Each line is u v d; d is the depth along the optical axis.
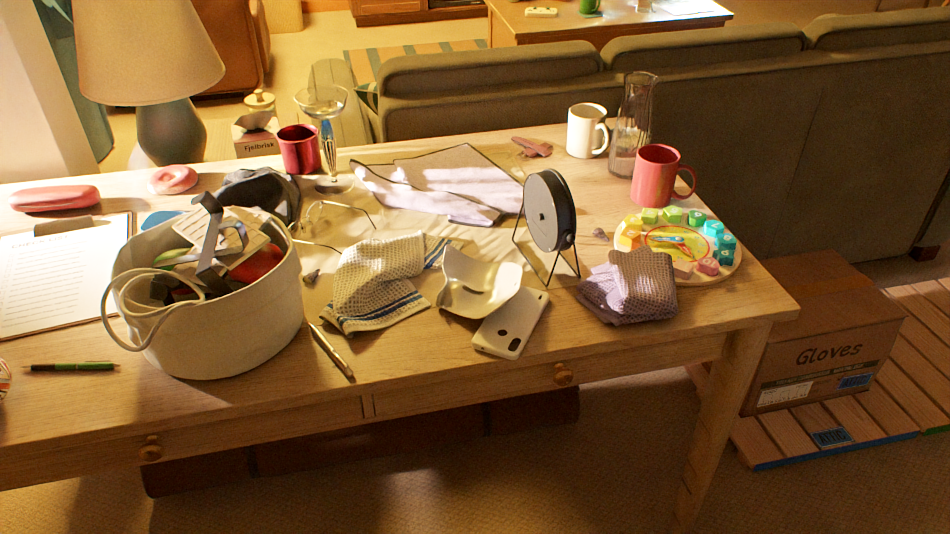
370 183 1.371
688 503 1.451
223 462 1.627
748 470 1.732
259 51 3.476
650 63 1.737
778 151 1.902
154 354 0.951
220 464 1.625
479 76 1.651
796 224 2.089
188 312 0.884
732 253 1.165
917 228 2.249
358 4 4.235
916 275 2.354
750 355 1.174
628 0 3.302
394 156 1.489
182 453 1.022
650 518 1.627
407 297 1.107
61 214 1.310
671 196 1.324
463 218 1.286
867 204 2.108
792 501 1.663
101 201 1.347
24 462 0.958
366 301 1.090
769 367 1.706
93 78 1.443
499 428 1.750
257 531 1.603
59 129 1.443
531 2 3.284
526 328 1.039
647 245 1.152
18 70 1.317
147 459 0.965
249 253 0.981
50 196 1.291
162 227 1.046
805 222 2.092
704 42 1.745
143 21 1.396
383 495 1.677
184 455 1.026
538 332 1.048
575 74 1.701
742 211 2.019
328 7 4.614
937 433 1.824
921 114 1.947
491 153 1.497
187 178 1.372
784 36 1.787
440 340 1.034
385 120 1.591
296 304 1.019
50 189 1.306
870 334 1.726
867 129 1.930
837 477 1.716
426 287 1.133
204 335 0.915
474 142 1.539
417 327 1.057
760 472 1.728
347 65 2.291
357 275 1.107
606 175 1.422
